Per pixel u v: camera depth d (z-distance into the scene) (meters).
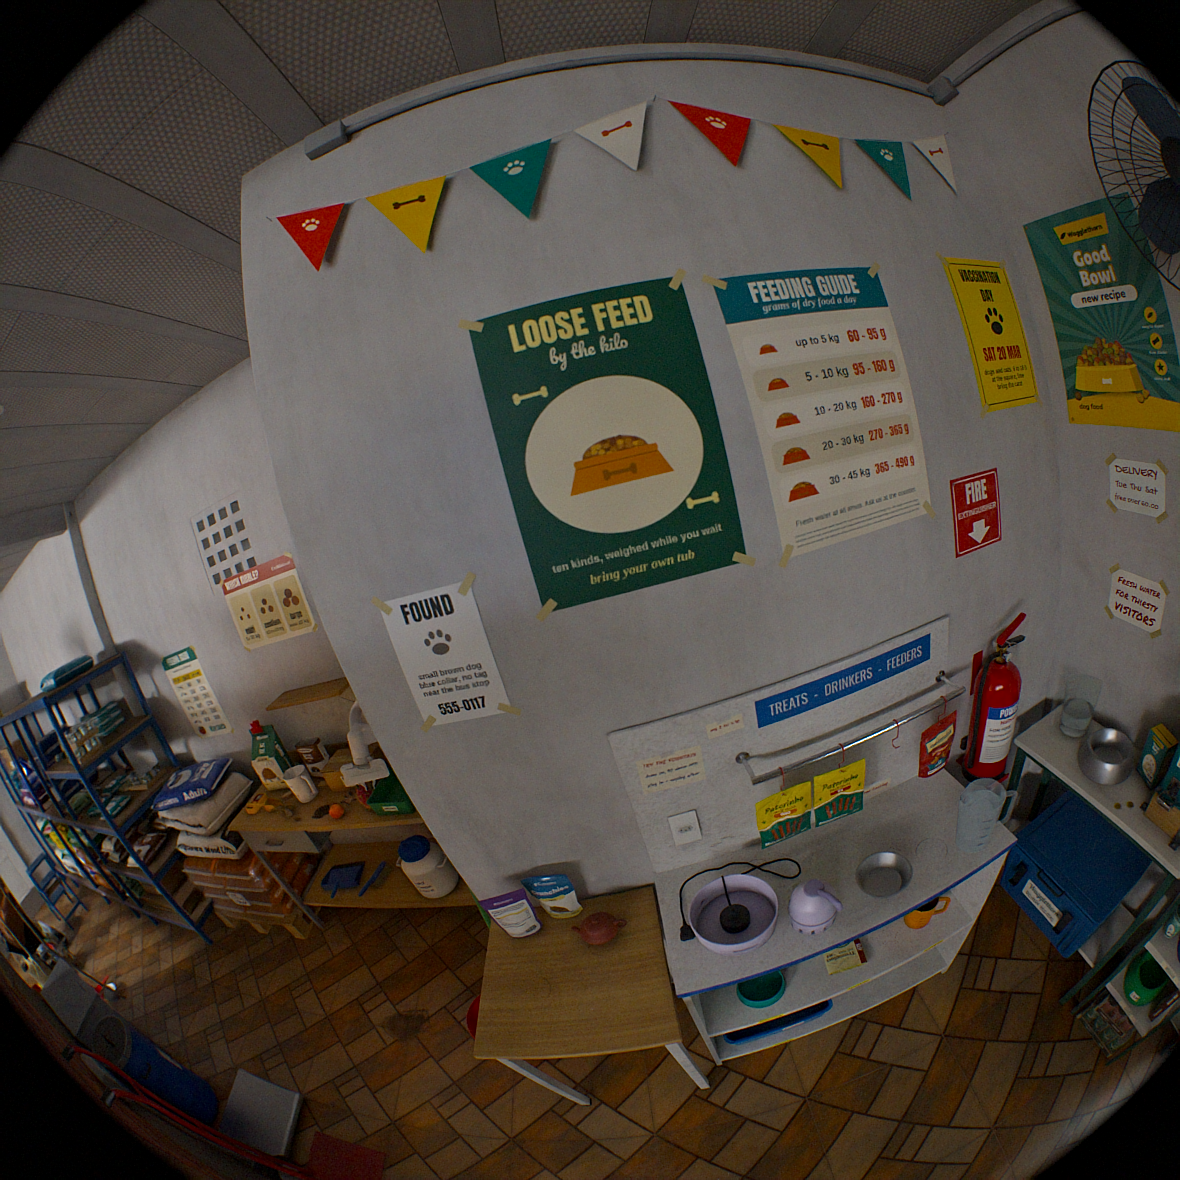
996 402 0.855
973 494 0.907
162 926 1.469
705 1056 0.969
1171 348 0.372
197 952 1.359
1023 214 0.631
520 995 0.800
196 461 1.685
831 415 0.844
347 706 2.042
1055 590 1.005
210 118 0.342
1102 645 0.831
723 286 0.774
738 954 0.755
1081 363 0.694
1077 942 0.506
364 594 0.873
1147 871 0.475
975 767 0.980
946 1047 0.626
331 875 1.938
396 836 2.261
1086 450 0.781
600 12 0.462
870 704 0.995
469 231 0.715
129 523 1.703
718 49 0.595
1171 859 0.305
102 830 1.219
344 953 1.595
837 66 0.598
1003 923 0.959
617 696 0.960
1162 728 0.530
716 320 0.792
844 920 0.751
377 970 1.504
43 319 0.422
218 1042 0.785
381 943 1.684
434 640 0.903
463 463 0.829
